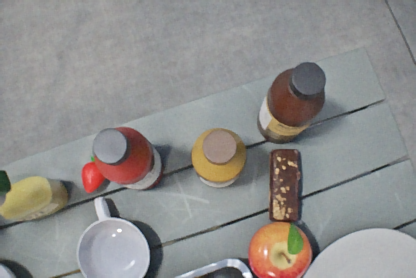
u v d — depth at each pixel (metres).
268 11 1.304
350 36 1.291
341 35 1.291
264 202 0.585
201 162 0.466
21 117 1.239
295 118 0.453
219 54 1.276
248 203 0.584
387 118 0.607
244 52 1.278
